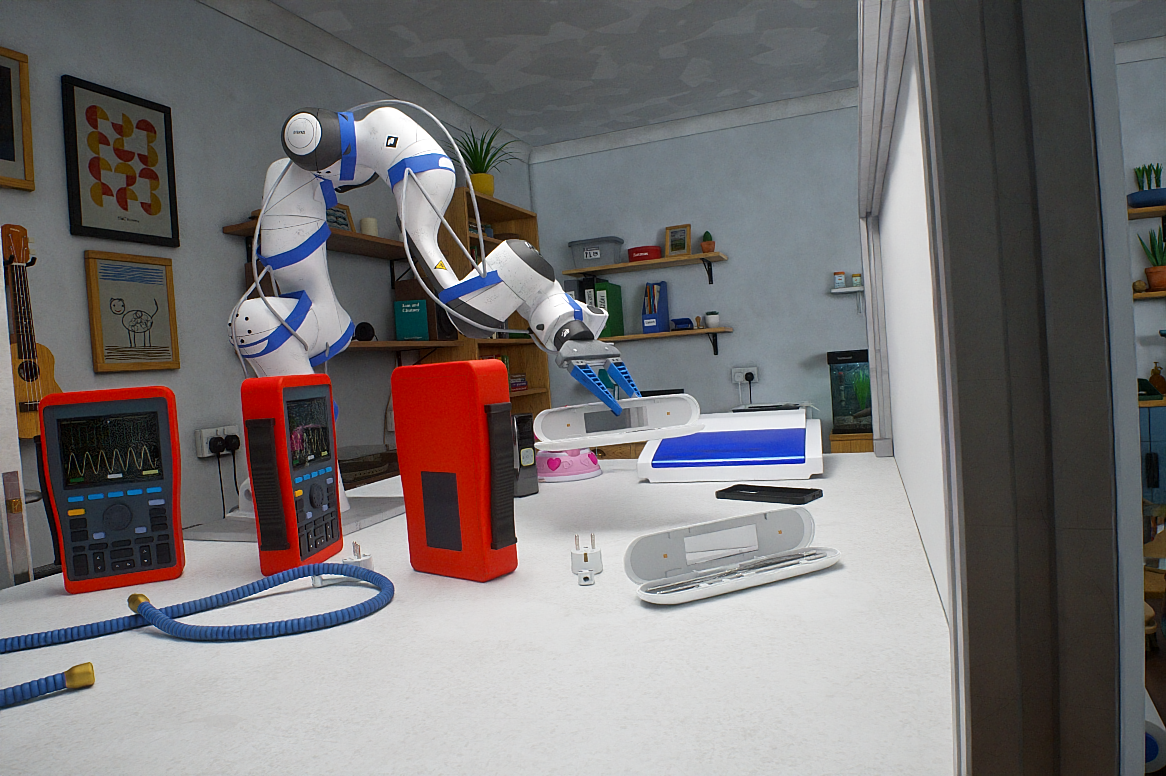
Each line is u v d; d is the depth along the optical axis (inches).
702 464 56.23
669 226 168.83
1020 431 8.04
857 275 154.82
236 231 95.26
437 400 34.82
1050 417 7.68
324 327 51.29
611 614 28.46
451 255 131.76
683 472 56.71
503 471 33.88
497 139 169.23
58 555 36.18
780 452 55.23
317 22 108.63
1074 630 7.64
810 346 163.55
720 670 22.61
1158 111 136.49
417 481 36.13
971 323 7.84
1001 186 7.97
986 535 7.90
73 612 33.10
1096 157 7.37
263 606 32.49
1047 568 8.01
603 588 31.83
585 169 180.62
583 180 180.97
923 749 17.13
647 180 175.04
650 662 23.64
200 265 92.10
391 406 127.79
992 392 7.81
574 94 147.92
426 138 47.56
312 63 113.27
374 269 125.47
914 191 27.89
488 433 33.66
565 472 61.49
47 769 18.78
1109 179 7.30
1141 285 132.04
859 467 57.36
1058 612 7.73
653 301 166.68
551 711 20.74
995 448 7.82
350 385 118.03
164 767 18.72
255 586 33.55
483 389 33.52
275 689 23.42
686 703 20.60
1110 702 7.54
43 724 21.51
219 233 95.15
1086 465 7.52
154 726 21.14
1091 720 7.62
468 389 33.50
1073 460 7.56
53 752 19.72
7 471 40.12
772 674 22.01
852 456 63.19
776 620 26.43
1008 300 8.01
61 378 74.76
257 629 28.16
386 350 124.98
